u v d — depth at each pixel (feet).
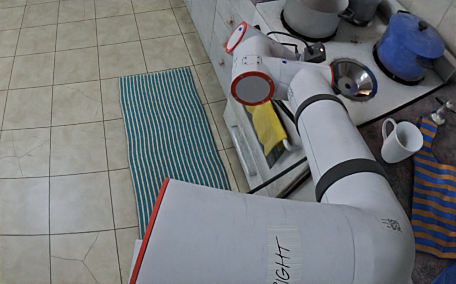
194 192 0.621
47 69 6.885
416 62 2.277
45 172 4.840
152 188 4.535
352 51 2.935
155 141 5.274
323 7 2.886
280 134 2.898
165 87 6.282
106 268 3.490
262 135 3.274
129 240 3.851
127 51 7.244
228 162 4.821
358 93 2.607
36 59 7.157
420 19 2.548
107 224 4.077
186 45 7.283
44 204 4.347
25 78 6.676
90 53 7.252
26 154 5.130
